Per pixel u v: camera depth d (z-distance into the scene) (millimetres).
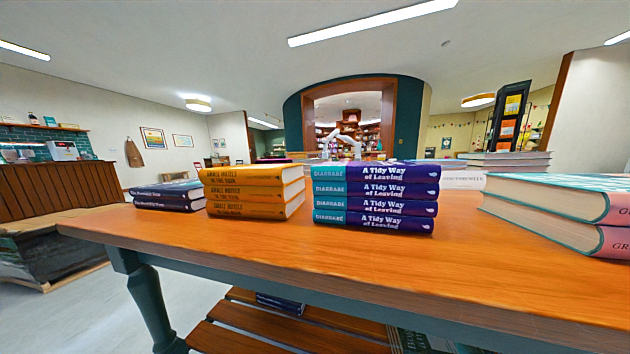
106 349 632
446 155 7317
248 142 5686
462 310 127
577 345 110
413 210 220
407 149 3787
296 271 166
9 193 1686
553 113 2931
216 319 576
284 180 279
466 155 692
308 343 490
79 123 3203
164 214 340
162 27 1934
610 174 247
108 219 322
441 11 1840
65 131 3045
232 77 3194
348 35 2165
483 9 1832
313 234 233
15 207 1717
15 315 788
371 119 7604
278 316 576
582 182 198
